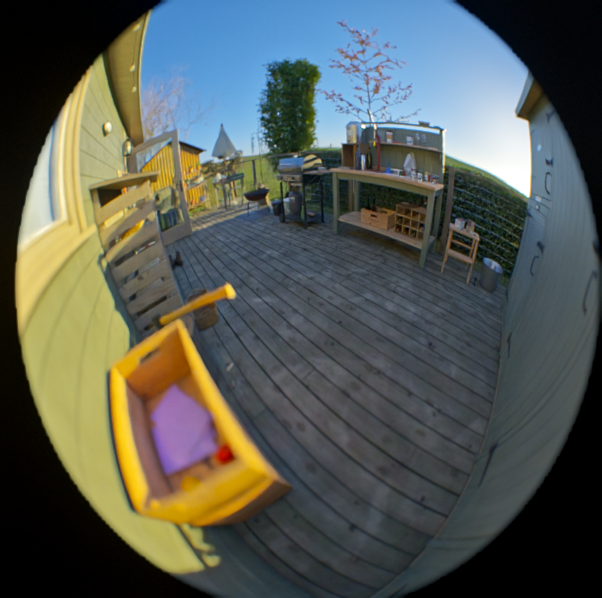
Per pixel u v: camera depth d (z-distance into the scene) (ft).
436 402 2.930
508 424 1.287
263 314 5.373
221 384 3.679
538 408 0.687
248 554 0.904
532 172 1.916
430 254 7.542
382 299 5.531
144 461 0.868
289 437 2.847
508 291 3.963
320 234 9.482
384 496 1.803
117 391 1.139
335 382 3.687
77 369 0.665
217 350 4.409
